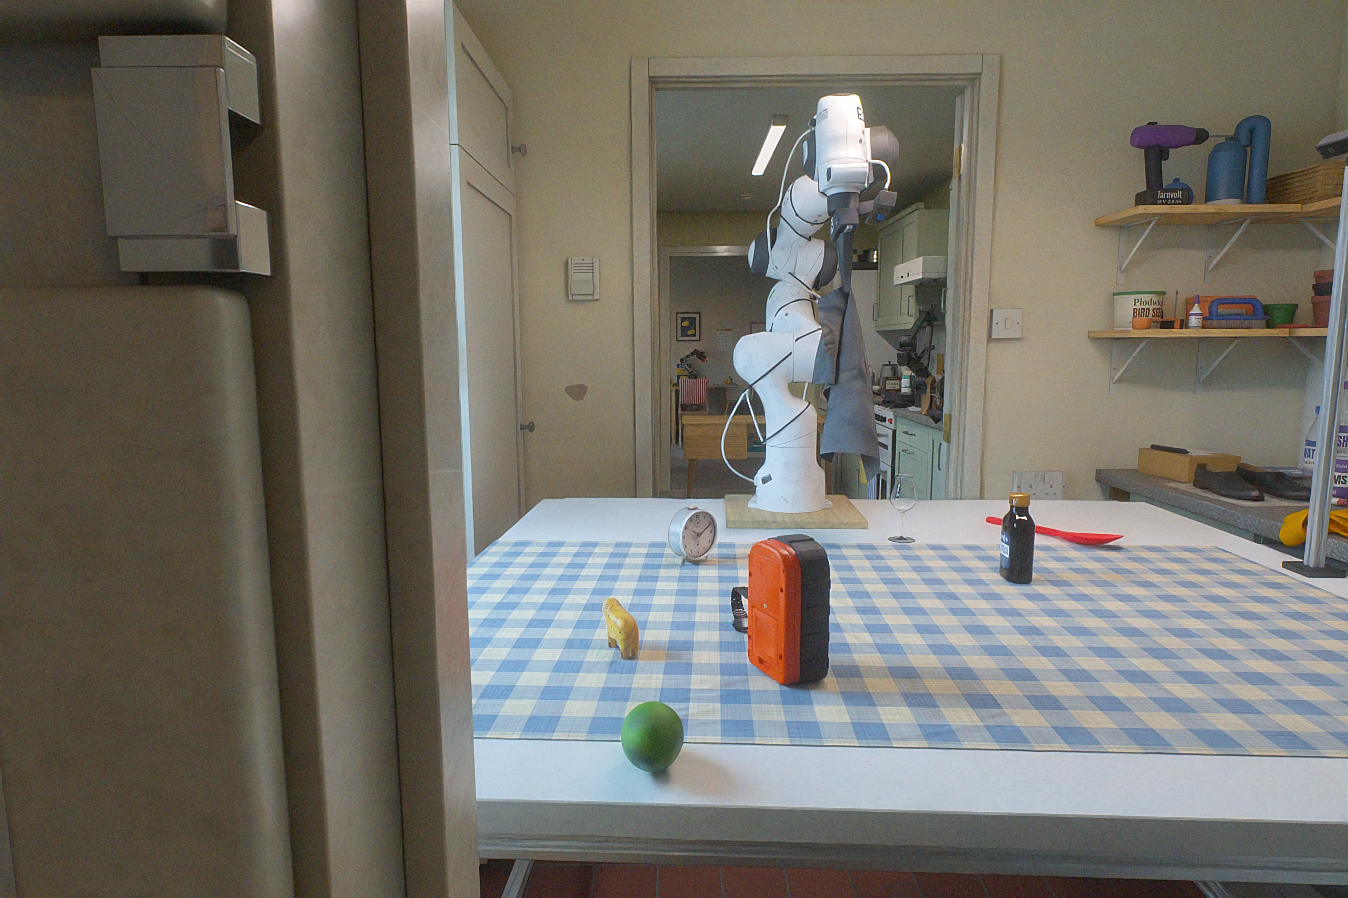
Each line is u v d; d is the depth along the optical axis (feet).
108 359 0.456
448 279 0.712
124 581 0.474
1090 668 3.017
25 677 0.483
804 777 2.279
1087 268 7.514
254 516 0.495
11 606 0.477
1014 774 2.288
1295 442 7.714
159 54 0.442
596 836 2.179
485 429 6.332
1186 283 7.522
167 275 0.476
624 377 7.702
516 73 7.335
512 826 2.185
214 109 0.438
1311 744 2.439
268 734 0.510
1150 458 7.389
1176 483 6.924
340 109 0.578
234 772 0.490
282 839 0.528
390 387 0.644
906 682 2.902
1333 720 2.592
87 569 0.473
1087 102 7.313
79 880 0.500
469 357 5.758
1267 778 2.260
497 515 6.737
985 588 4.008
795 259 6.117
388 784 0.667
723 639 3.336
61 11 0.435
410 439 0.649
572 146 7.417
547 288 7.596
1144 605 3.735
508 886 5.176
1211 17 7.203
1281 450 7.726
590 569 4.390
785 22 7.249
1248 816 2.079
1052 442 7.741
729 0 7.229
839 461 20.607
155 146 0.441
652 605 3.777
